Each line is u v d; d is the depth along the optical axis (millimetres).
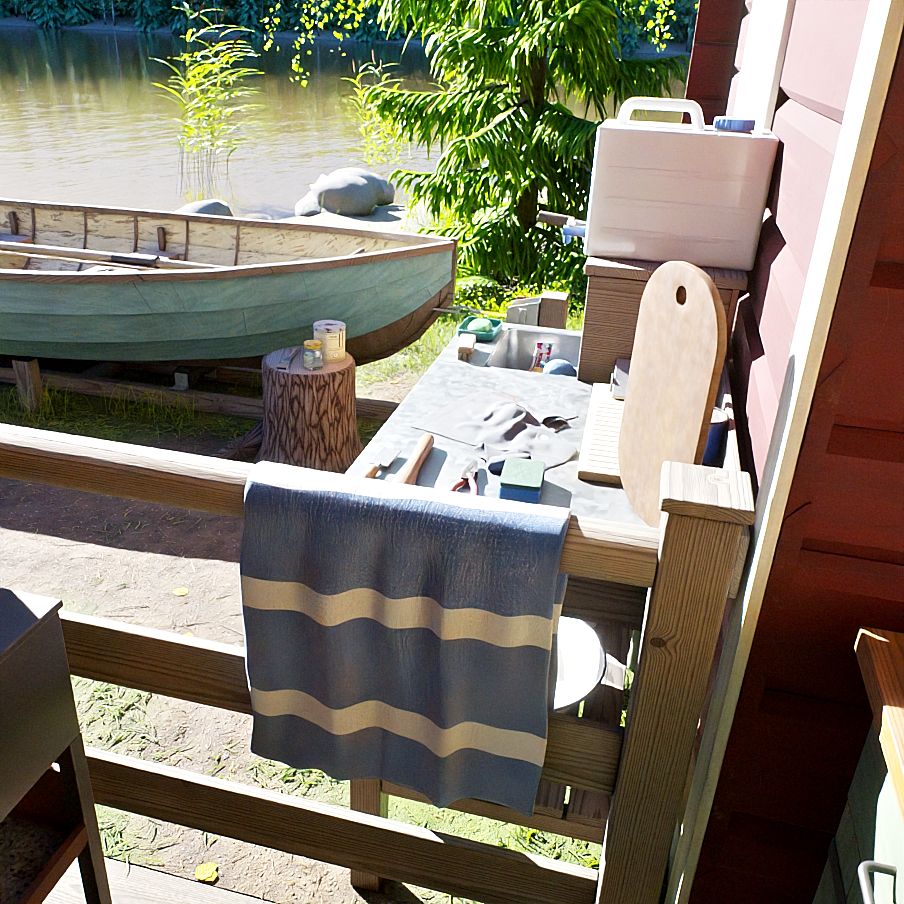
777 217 1604
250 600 1279
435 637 1222
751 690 1224
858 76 955
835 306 987
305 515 1195
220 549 2819
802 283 1347
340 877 1749
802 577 1140
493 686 1238
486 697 1253
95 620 1448
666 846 1286
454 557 1157
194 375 3869
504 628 1184
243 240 4244
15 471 1303
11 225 4608
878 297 972
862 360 1004
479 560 1157
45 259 4615
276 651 1313
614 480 1451
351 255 3309
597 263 1789
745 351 1783
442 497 1170
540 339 2207
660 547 1090
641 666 1167
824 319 994
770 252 1660
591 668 1731
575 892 1411
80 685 2222
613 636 1961
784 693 1239
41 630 1137
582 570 1129
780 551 1126
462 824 1880
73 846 1285
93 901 1386
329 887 1729
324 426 3167
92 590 2597
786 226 1471
